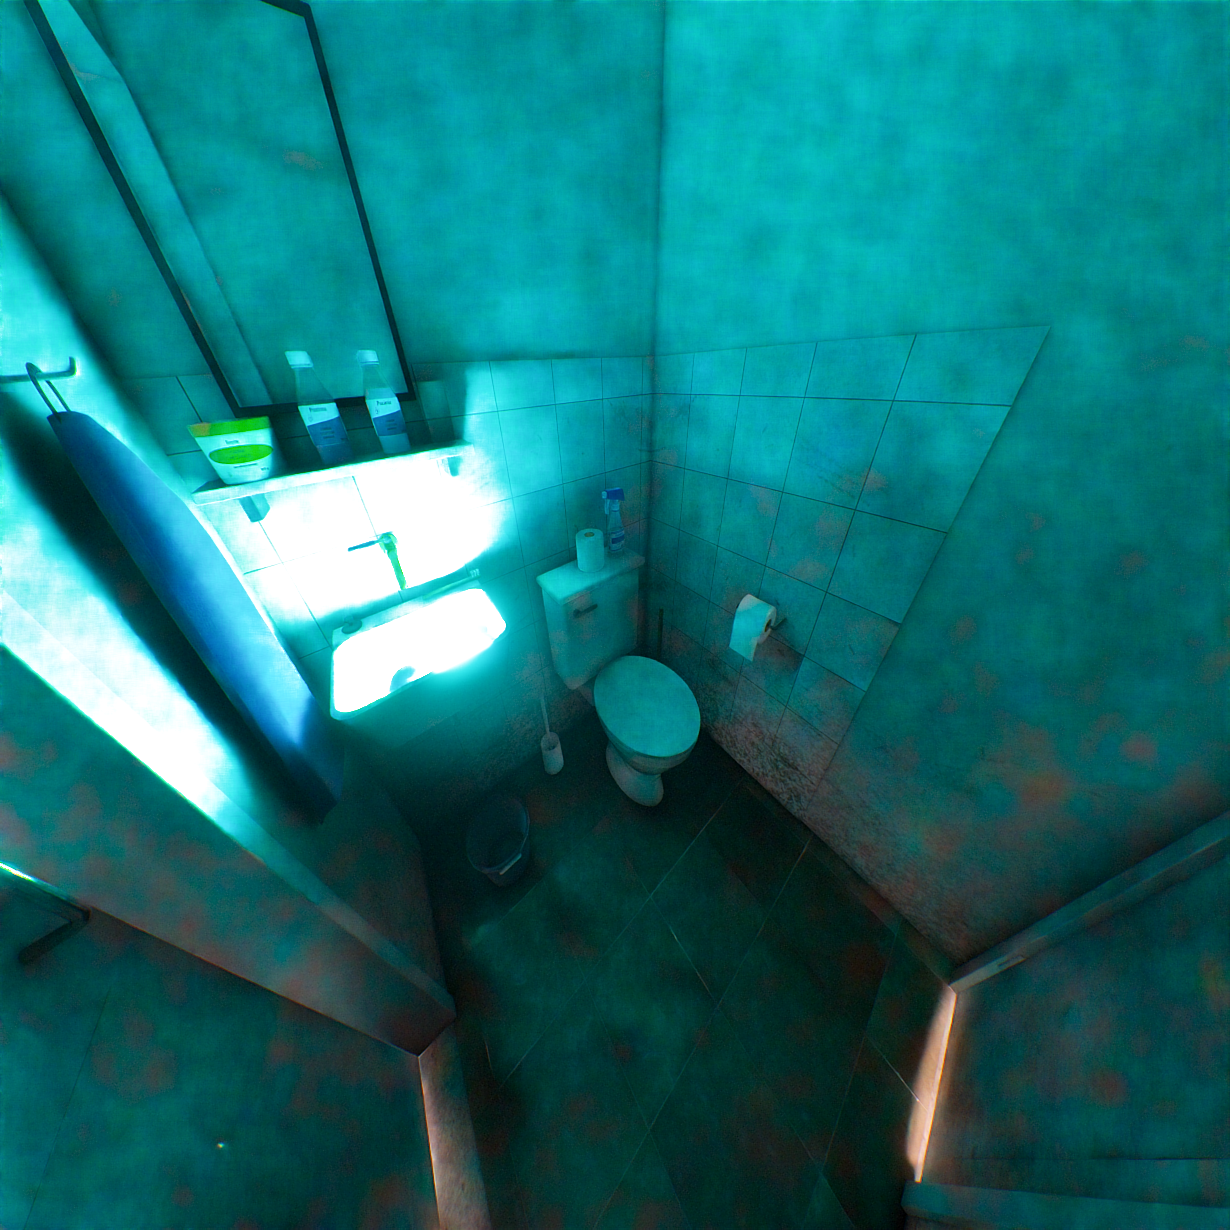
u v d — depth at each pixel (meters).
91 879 0.317
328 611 0.789
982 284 0.538
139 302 0.484
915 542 0.714
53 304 0.414
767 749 1.275
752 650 1.038
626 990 0.930
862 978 0.925
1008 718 0.682
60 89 0.391
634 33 0.759
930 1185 0.631
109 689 0.306
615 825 1.270
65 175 0.413
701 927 1.028
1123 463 0.483
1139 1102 0.426
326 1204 0.445
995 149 0.487
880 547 0.770
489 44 0.618
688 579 1.343
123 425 0.469
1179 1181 0.359
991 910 0.816
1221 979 0.411
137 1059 0.311
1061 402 0.512
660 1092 0.794
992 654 0.672
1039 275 0.492
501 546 1.024
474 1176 0.721
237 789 0.439
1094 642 0.558
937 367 0.606
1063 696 0.608
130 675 0.346
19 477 0.302
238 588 0.504
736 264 0.837
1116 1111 0.444
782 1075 0.805
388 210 0.617
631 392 1.127
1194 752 0.507
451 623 0.913
